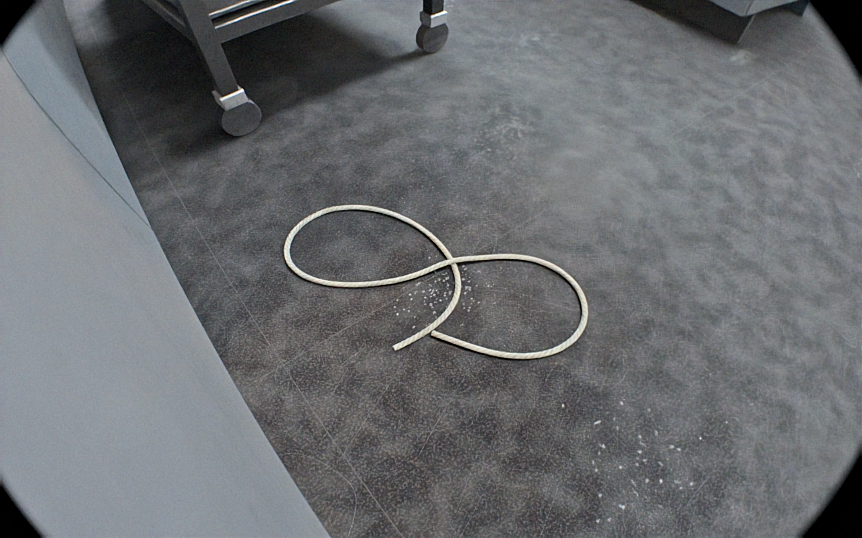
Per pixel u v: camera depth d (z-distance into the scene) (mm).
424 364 482
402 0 985
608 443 432
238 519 187
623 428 441
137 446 151
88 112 496
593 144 690
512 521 392
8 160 186
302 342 496
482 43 867
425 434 439
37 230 181
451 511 397
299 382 469
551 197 624
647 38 904
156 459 158
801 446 420
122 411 158
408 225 594
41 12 475
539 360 485
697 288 538
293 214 604
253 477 248
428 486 411
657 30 929
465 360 484
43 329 140
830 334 497
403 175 648
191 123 722
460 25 912
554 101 755
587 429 441
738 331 503
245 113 668
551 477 414
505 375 475
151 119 732
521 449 430
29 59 318
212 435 234
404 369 478
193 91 778
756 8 812
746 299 528
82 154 352
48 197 217
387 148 681
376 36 882
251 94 767
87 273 212
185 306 385
